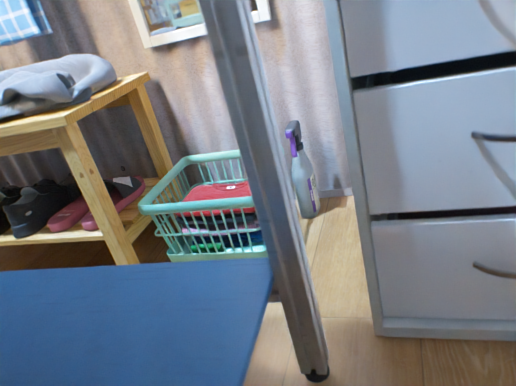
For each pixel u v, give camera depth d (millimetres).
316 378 715
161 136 1278
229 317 564
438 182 616
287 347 802
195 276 664
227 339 530
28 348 607
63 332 620
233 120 514
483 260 661
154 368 517
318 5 1020
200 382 482
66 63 1066
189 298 620
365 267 706
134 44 1200
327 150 1213
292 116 1191
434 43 527
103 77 1050
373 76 720
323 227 1133
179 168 1253
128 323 603
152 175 1407
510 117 547
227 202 963
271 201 572
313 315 652
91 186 989
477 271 673
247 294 597
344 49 555
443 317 736
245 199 946
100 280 720
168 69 1213
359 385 697
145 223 1188
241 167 1304
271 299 648
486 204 614
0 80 1065
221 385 471
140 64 1224
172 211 1020
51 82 907
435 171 609
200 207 990
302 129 1188
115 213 1056
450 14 507
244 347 512
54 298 705
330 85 1107
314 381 720
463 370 677
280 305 907
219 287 626
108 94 1034
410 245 682
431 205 637
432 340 740
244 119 515
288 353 789
